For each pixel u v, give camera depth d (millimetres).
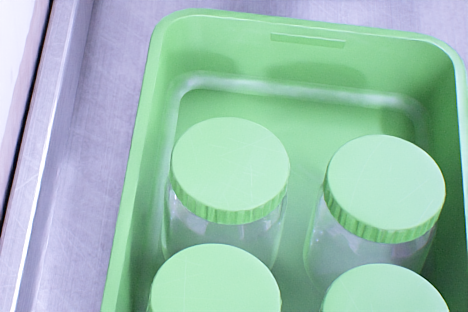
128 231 559
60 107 621
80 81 701
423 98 679
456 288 562
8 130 572
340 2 757
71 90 667
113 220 630
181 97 691
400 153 563
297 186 647
